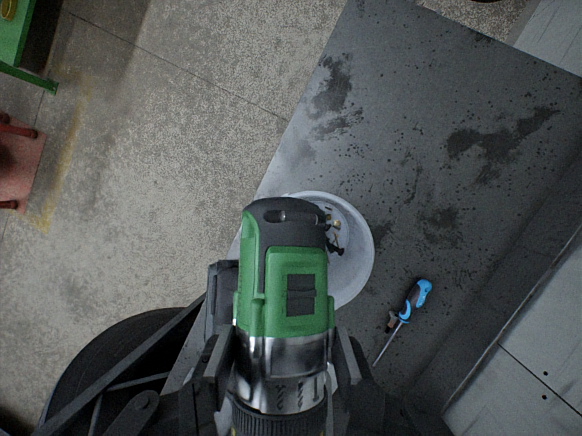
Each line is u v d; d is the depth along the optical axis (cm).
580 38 70.3
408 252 55.8
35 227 177.8
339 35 52.4
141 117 155.9
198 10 142.8
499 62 48.8
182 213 160.0
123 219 166.7
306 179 57.1
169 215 161.5
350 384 11.0
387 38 51.1
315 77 54.1
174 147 155.2
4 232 182.4
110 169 163.5
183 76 148.8
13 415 204.1
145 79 152.4
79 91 159.7
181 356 67.9
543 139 49.4
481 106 50.2
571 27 76.9
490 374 46.7
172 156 156.1
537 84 48.4
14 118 168.6
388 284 57.4
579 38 70.8
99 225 170.0
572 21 78.0
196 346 66.8
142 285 171.0
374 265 57.3
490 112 50.1
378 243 56.5
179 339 126.4
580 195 44.2
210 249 160.2
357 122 54.0
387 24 50.8
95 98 158.8
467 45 49.2
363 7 51.1
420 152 52.9
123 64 153.3
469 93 50.2
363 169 55.0
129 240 168.0
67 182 169.4
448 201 53.3
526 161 50.3
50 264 180.0
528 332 44.1
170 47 147.8
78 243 174.2
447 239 54.3
